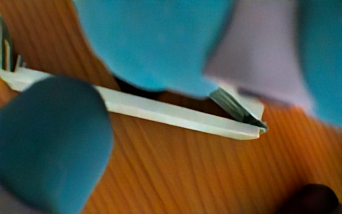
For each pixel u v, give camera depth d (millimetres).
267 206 120
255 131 105
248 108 106
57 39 95
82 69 97
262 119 126
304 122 136
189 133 110
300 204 115
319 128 140
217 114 117
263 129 108
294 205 115
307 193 118
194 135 111
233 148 118
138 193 99
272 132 127
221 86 103
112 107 92
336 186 139
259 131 110
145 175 101
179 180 106
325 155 139
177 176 106
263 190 121
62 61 95
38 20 94
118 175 97
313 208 114
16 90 88
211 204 110
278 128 129
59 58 95
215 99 116
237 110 114
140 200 99
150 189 101
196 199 107
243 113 115
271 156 125
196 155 110
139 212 98
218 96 112
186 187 106
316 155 136
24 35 91
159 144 105
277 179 125
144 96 105
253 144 122
